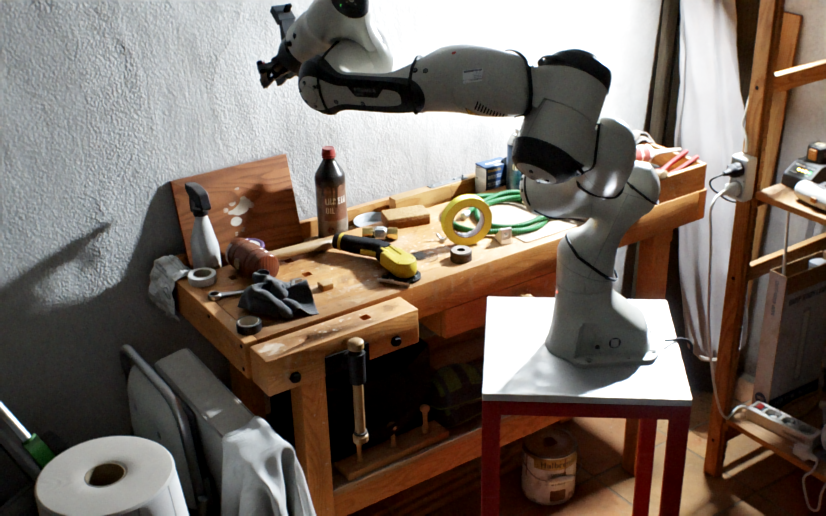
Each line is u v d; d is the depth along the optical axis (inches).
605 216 77.12
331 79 69.44
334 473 98.97
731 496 119.74
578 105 64.44
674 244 133.62
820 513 116.93
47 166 90.62
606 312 80.53
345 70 70.18
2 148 87.94
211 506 90.51
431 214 106.72
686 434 78.28
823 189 101.67
